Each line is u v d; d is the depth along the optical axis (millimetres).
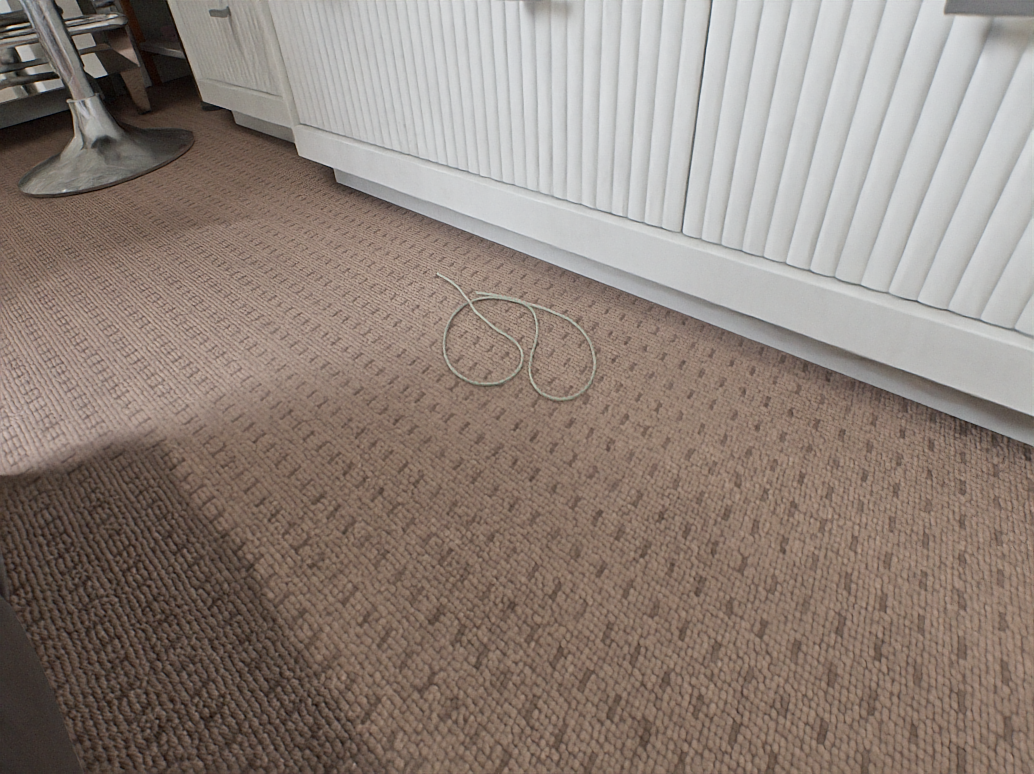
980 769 291
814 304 456
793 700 323
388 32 673
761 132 435
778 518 414
